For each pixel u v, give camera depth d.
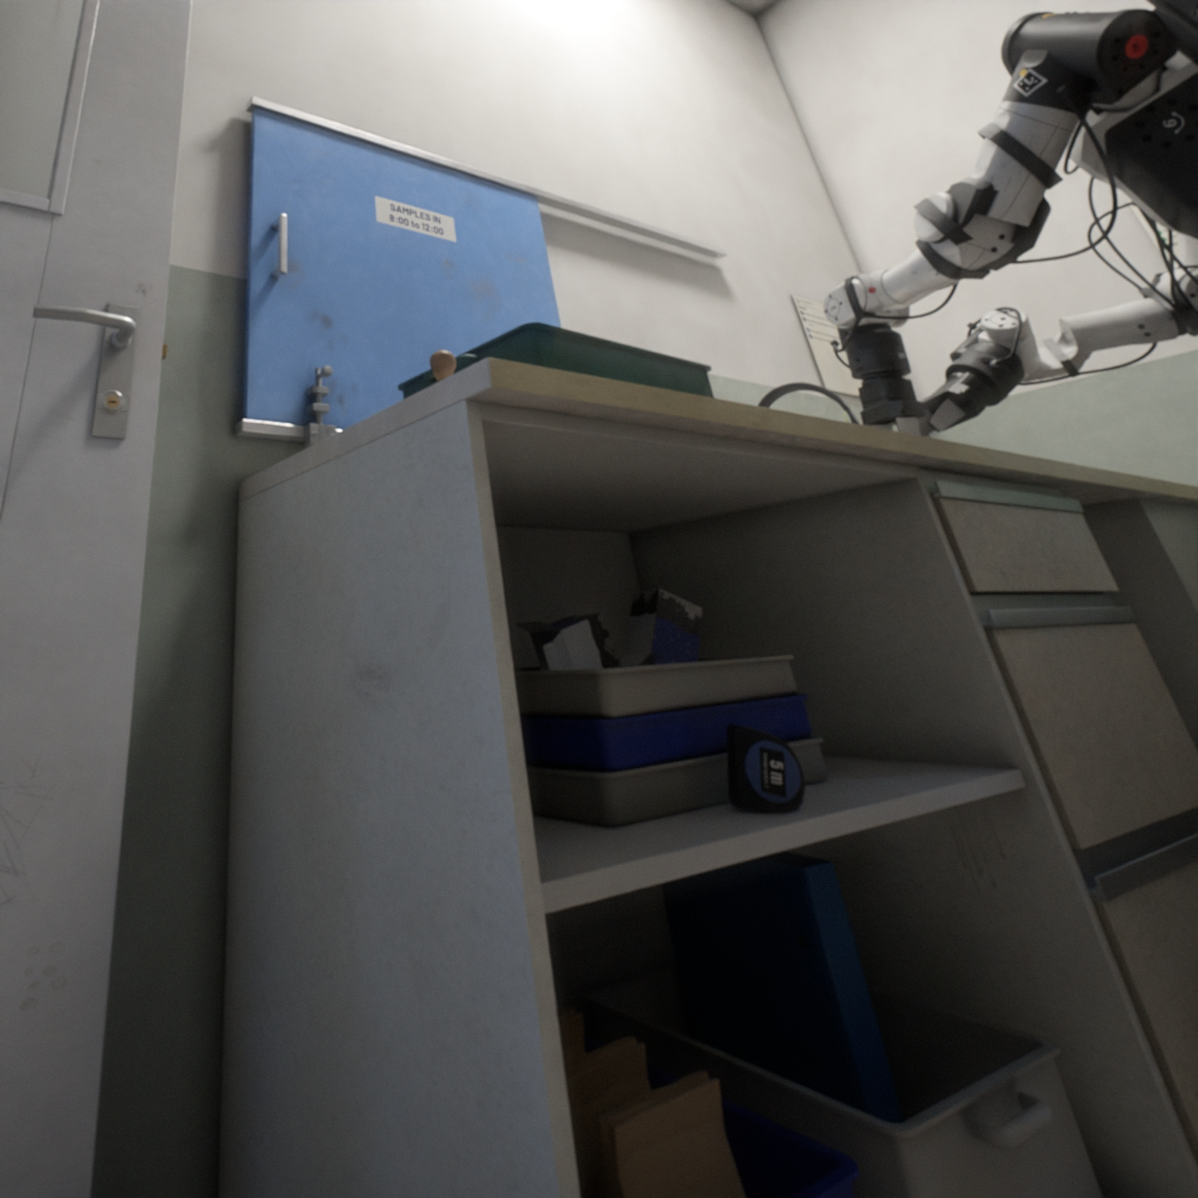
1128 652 1.193
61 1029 0.698
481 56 2.049
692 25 2.880
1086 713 1.050
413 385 1.213
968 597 1.043
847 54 2.891
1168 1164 0.794
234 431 1.210
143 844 0.917
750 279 2.255
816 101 2.958
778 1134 0.707
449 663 0.678
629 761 0.780
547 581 1.368
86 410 0.953
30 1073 0.676
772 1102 0.796
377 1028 0.658
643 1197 0.611
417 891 0.652
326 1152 0.679
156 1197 0.793
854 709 1.122
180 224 1.329
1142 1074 0.821
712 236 2.253
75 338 0.986
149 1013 0.853
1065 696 1.042
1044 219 1.092
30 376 0.937
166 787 0.954
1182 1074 0.825
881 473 1.080
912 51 2.690
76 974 0.719
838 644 1.158
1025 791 0.946
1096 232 2.154
